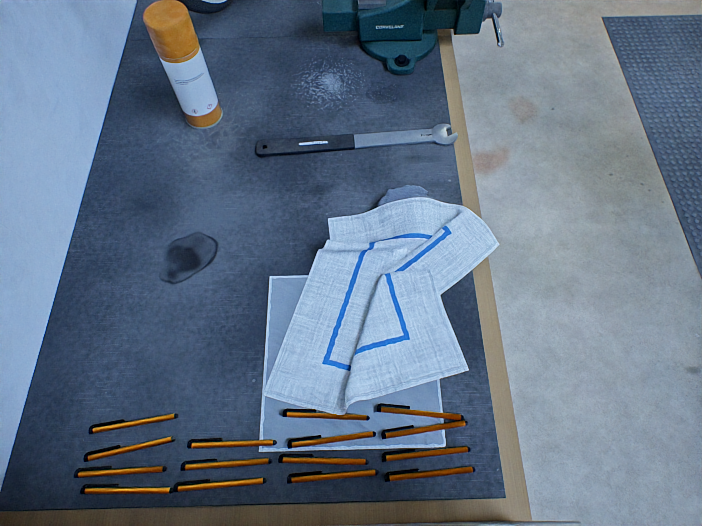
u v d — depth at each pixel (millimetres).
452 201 786
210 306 706
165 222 772
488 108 2001
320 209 781
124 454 616
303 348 674
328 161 824
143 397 648
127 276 729
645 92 2029
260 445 612
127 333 688
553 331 1564
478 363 665
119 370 664
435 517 584
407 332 680
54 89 734
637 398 1467
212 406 642
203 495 594
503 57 2136
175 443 621
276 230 763
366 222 764
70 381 658
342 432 624
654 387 1481
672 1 2299
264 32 973
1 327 612
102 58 879
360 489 595
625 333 1560
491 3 904
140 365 667
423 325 687
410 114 871
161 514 588
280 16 994
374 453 614
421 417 632
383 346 667
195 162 826
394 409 629
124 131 858
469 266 731
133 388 653
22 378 648
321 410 630
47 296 705
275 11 1001
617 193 1805
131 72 924
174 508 591
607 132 1938
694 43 2163
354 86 903
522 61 2124
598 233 1728
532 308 1601
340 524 582
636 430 1425
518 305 1606
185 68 746
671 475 1370
